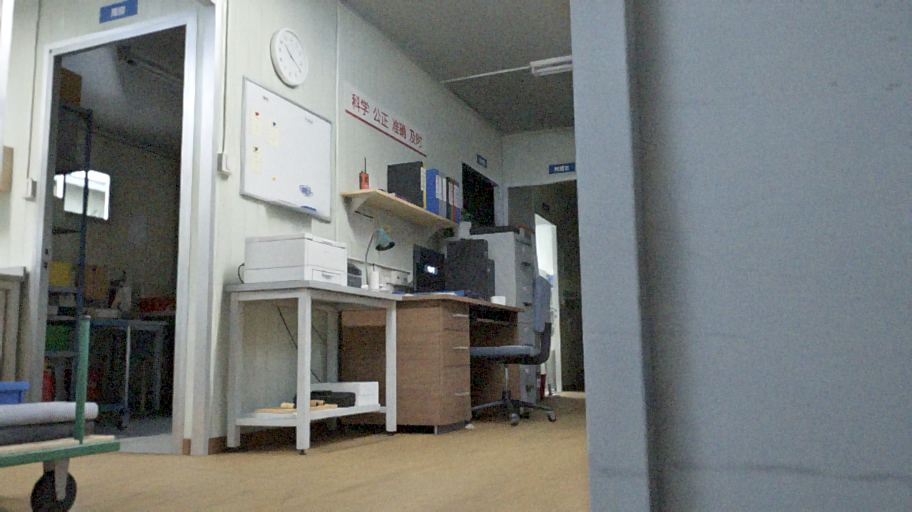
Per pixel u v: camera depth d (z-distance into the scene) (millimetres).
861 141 489
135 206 6717
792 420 485
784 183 504
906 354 465
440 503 2040
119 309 6130
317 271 3347
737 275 508
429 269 5003
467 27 5010
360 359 4168
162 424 4926
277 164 3835
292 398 3839
